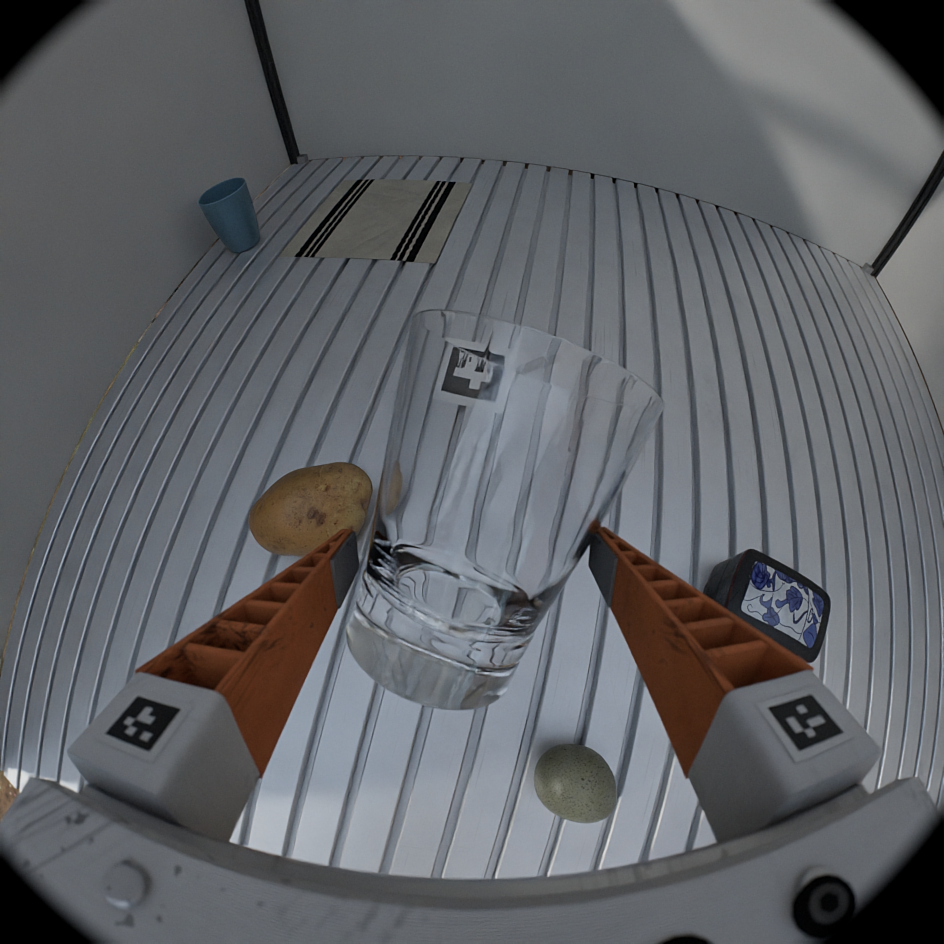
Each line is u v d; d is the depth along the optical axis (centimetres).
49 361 37.4
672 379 45.0
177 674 6.5
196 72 40.3
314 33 47.8
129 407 46.9
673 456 40.7
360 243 58.0
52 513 40.3
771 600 27.7
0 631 31.6
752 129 47.2
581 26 41.6
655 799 26.7
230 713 5.7
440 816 27.4
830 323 50.8
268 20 44.3
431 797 28.2
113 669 32.2
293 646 8.6
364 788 28.5
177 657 6.5
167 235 51.6
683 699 6.6
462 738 30.4
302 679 8.8
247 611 8.7
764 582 28.5
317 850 25.7
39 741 27.2
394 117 64.6
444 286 52.6
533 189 64.2
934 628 28.6
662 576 9.9
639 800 26.8
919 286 44.4
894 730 24.6
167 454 43.3
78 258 37.1
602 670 32.3
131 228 44.1
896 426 41.6
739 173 56.1
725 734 5.0
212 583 36.6
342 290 53.3
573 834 26.0
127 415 46.5
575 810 23.0
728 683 5.4
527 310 50.1
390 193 64.9
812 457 40.4
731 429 41.9
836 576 33.6
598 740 29.7
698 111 48.8
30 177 24.7
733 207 63.0
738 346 47.4
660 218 60.6
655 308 50.4
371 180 67.8
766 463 39.9
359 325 50.1
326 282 54.3
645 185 66.2
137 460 43.1
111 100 29.8
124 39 25.1
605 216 60.2
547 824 26.6
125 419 46.2
